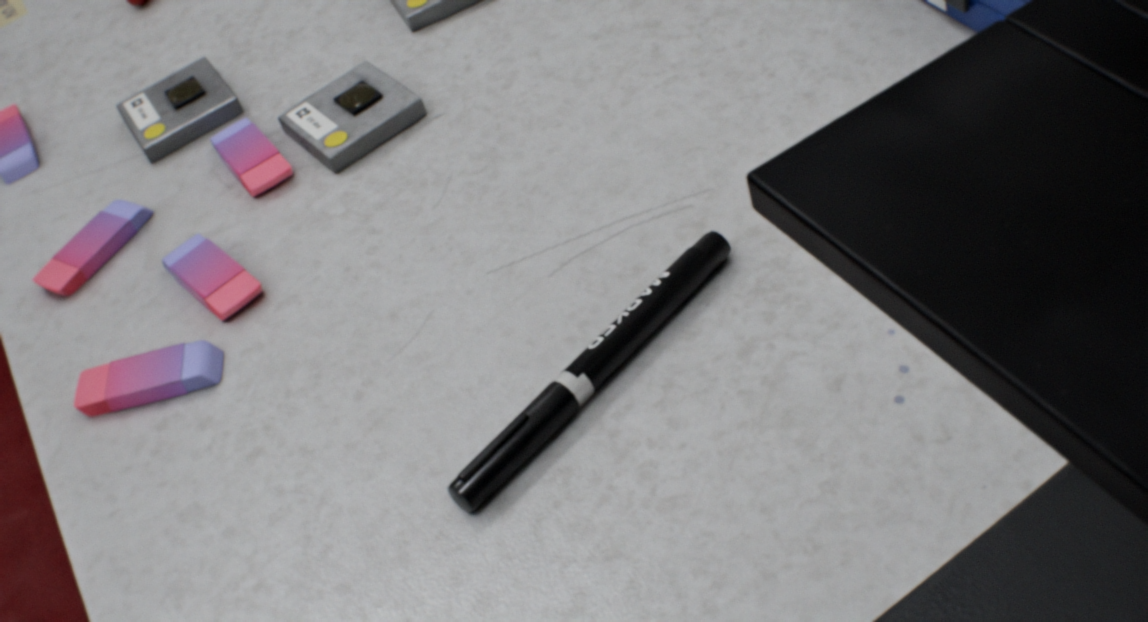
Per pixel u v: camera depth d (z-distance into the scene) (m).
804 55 0.640
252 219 0.649
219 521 0.530
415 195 0.634
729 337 0.535
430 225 0.617
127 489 0.551
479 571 0.488
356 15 0.748
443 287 0.589
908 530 0.460
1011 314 0.235
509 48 0.695
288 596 0.499
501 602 0.477
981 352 0.232
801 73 0.631
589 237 0.589
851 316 0.528
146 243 0.656
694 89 0.640
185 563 0.519
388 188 0.642
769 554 0.466
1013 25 0.288
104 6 0.824
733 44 0.657
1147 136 0.256
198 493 0.542
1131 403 0.218
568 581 0.477
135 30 0.795
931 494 0.467
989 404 0.487
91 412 0.582
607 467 0.506
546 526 0.495
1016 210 0.251
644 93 0.646
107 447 0.570
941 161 0.264
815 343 0.523
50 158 0.726
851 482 0.478
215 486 0.542
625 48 0.673
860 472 0.480
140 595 0.514
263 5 0.779
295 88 0.715
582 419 0.524
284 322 0.597
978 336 0.234
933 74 0.281
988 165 0.260
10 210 0.702
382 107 0.667
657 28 0.679
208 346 0.587
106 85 0.762
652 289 0.542
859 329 0.523
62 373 0.608
